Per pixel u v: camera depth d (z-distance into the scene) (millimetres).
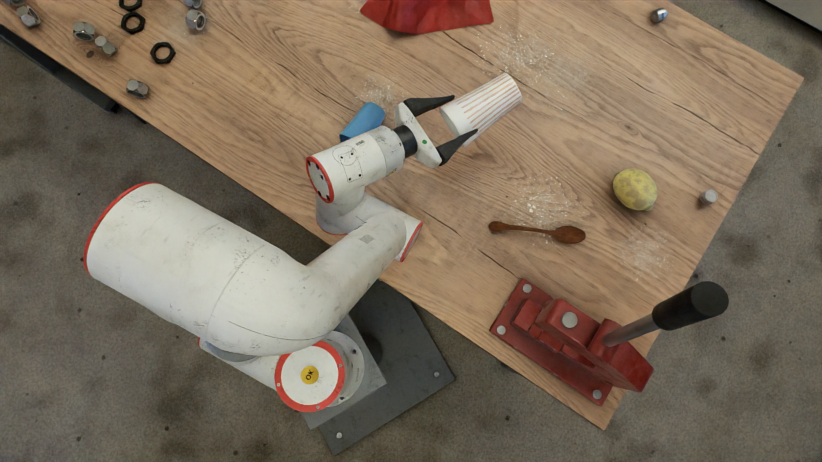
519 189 1137
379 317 1932
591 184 1141
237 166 1137
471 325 1076
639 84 1191
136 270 504
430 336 1921
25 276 1955
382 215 865
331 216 897
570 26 1217
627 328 665
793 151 2100
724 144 1164
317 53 1194
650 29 1219
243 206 2021
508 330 1062
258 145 1148
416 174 1140
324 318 547
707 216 1131
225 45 1194
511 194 1134
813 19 2101
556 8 1226
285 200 1124
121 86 1170
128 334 1918
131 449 1840
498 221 1108
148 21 1203
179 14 1208
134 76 1176
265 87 1175
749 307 1973
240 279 500
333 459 1843
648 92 1187
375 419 1860
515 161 1149
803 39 2200
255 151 1145
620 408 1892
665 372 1920
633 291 1096
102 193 2023
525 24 1217
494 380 1905
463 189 1135
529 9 1225
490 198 1132
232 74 1180
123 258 504
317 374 880
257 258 517
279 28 1205
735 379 1919
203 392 1882
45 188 2023
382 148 835
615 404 1050
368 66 1190
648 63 1201
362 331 1921
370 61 1192
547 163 1150
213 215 550
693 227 1125
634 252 1112
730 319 1963
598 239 1117
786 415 1897
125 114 2089
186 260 501
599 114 1175
